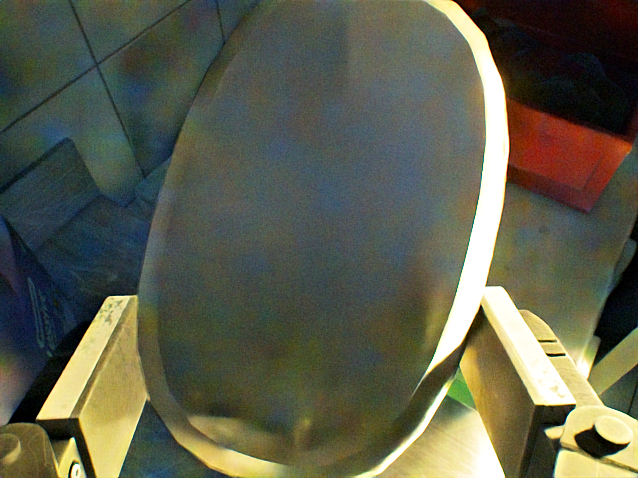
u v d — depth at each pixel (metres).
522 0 0.775
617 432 0.074
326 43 0.107
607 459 0.071
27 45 0.495
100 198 0.643
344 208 0.102
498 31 0.754
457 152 0.103
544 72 0.766
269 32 0.108
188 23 0.660
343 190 0.103
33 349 0.375
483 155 0.103
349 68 0.106
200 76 0.725
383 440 0.097
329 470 0.096
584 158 0.571
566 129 0.555
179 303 0.100
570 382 0.092
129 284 0.570
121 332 0.100
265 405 0.097
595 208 0.632
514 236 0.610
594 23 0.742
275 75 0.107
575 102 0.626
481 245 0.102
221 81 0.107
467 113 0.105
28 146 0.544
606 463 0.071
